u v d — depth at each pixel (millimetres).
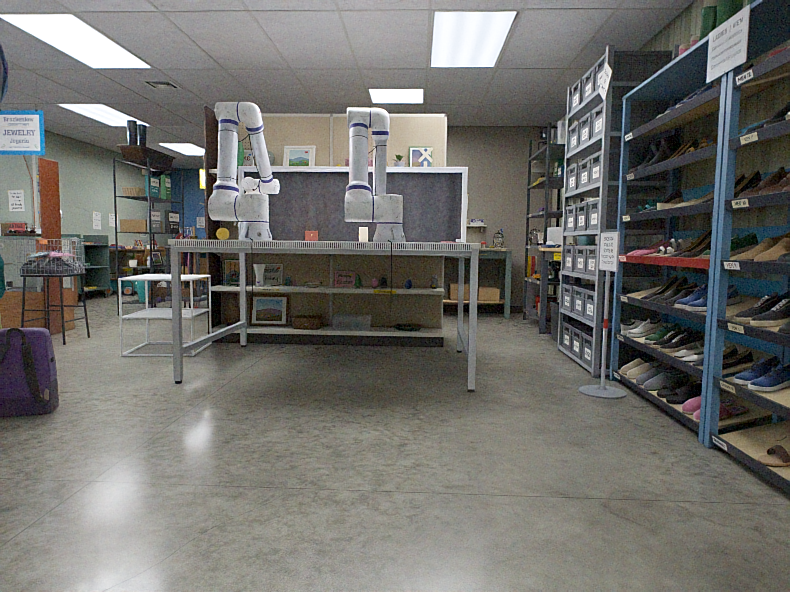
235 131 3429
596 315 3713
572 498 1945
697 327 3234
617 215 3708
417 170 4462
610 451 2398
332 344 4831
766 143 2721
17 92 5802
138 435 2519
